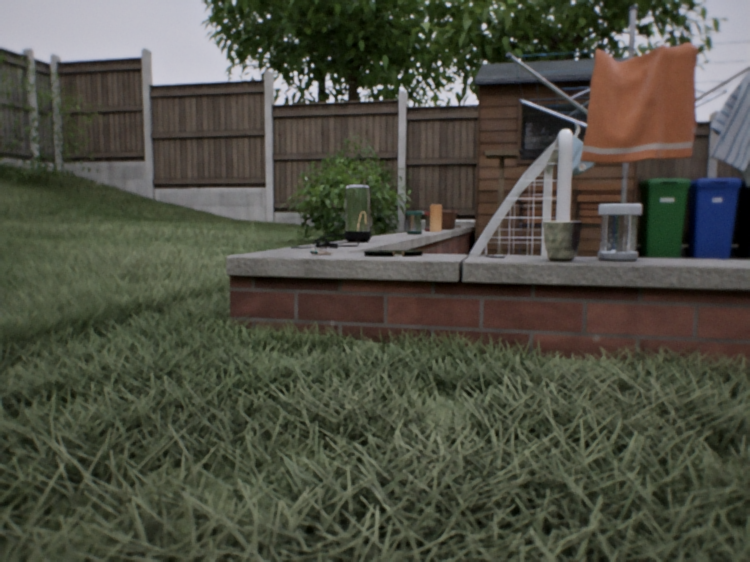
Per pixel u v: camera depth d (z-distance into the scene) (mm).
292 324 1497
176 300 1810
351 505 581
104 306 1550
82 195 7989
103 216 6589
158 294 1821
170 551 495
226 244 4282
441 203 8490
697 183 7188
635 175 5815
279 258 1504
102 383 936
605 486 655
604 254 1430
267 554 511
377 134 8584
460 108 8289
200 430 819
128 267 2470
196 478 679
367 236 2349
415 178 8533
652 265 1315
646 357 1245
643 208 7551
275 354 1162
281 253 1647
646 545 555
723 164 7657
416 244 2965
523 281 1378
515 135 6030
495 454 700
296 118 8819
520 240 6129
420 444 718
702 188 7191
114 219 6583
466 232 5693
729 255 7240
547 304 1396
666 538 537
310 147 8829
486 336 1435
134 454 757
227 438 759
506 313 1419
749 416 872
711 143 7594
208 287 2011
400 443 704
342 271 1471
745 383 1116
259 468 690
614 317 1367
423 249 3318
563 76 5793
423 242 3177
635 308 1355
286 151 8915
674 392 1001
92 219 6300
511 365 1174
